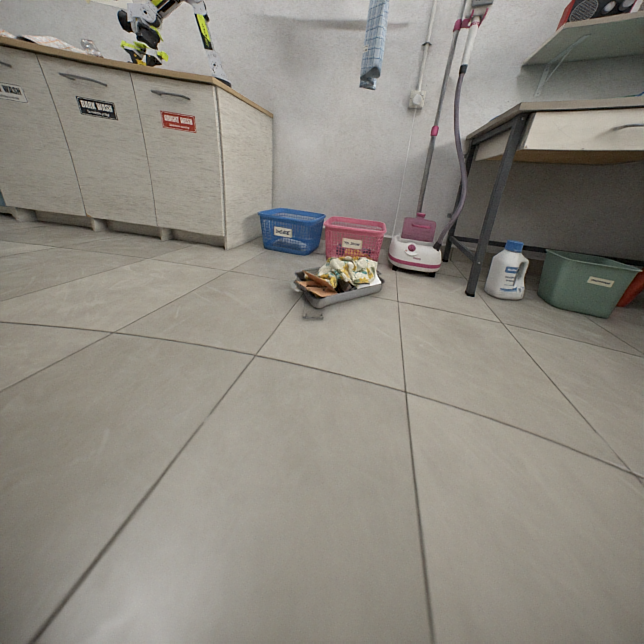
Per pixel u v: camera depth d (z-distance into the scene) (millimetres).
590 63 1231
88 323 678
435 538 354
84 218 1426
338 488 380
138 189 1247
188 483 379
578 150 856
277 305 809
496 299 1055
